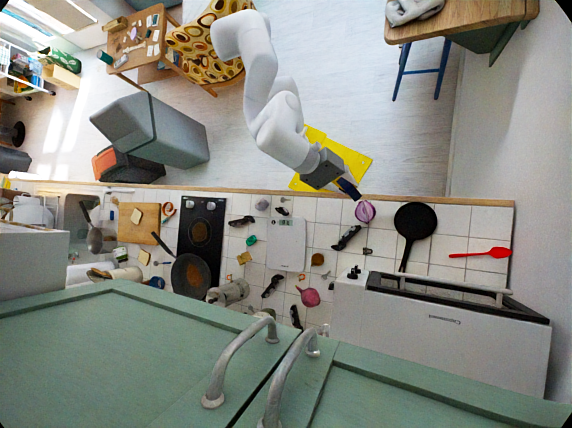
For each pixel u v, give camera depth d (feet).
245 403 0.727
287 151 1.686
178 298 1.508
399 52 5.450
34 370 0.817
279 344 1.073
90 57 10.211
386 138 5.504
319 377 0.870
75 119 10.541
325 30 6.156
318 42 6.221
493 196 2.853
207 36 4.994
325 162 1.819
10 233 1.284
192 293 3.811
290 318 3.183
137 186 4.451
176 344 1.042
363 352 1.070
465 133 4.183
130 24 7.096
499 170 2.769
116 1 8.265
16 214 4.803
